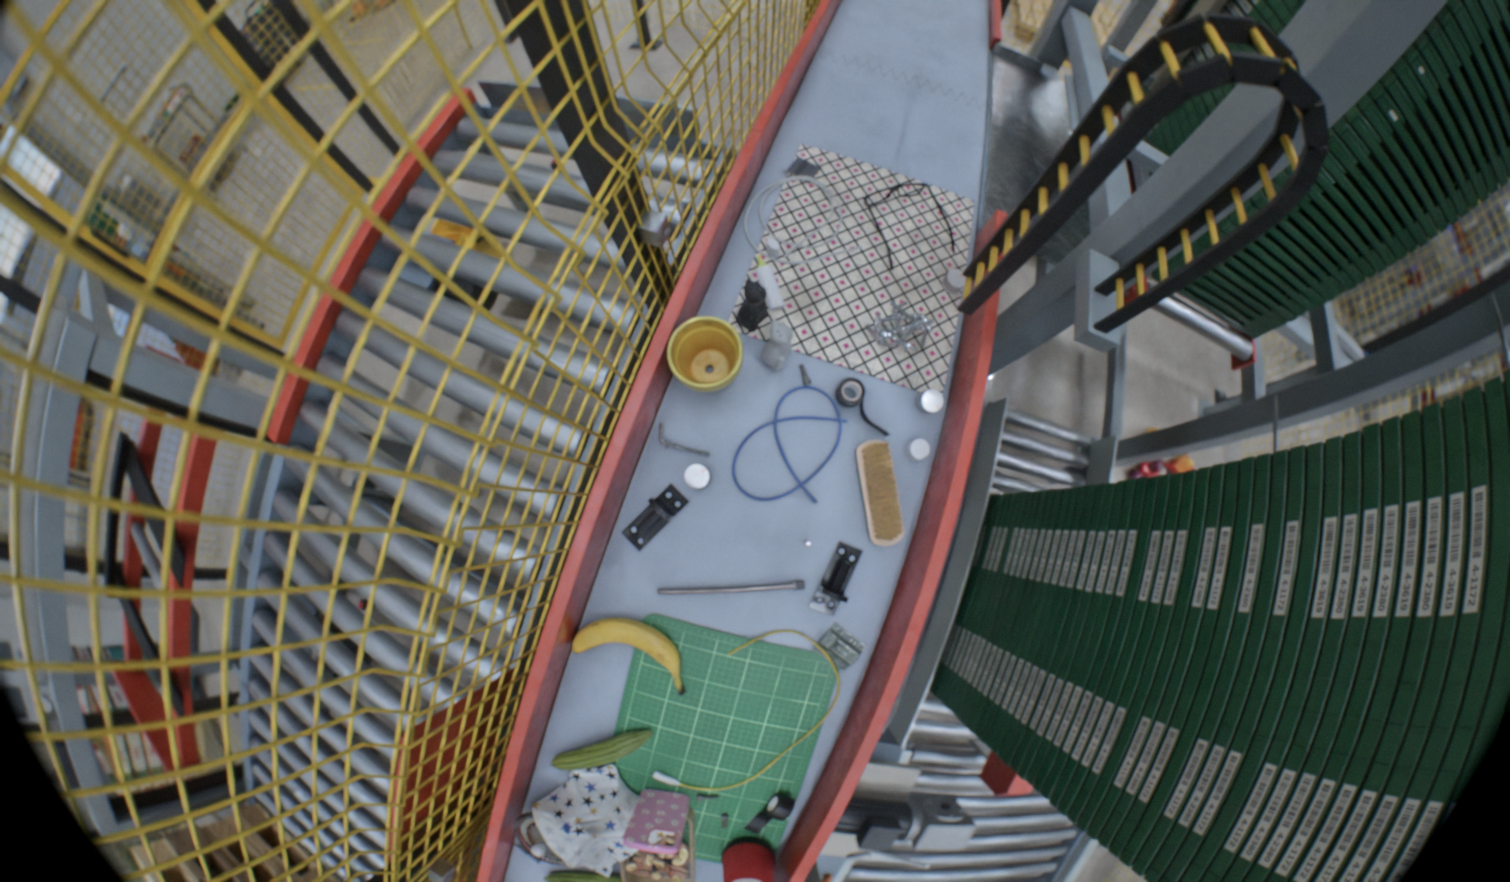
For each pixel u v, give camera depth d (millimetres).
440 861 307
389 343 931
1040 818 996
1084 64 749
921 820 769
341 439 848
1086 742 449
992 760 1021
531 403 466
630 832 381
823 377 726
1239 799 150
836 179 845
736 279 778
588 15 322
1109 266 567
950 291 769
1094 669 533
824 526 653
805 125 895
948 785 1096
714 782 511
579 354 941
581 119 402
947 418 695
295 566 733
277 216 145
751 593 620
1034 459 1591
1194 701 310
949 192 845
